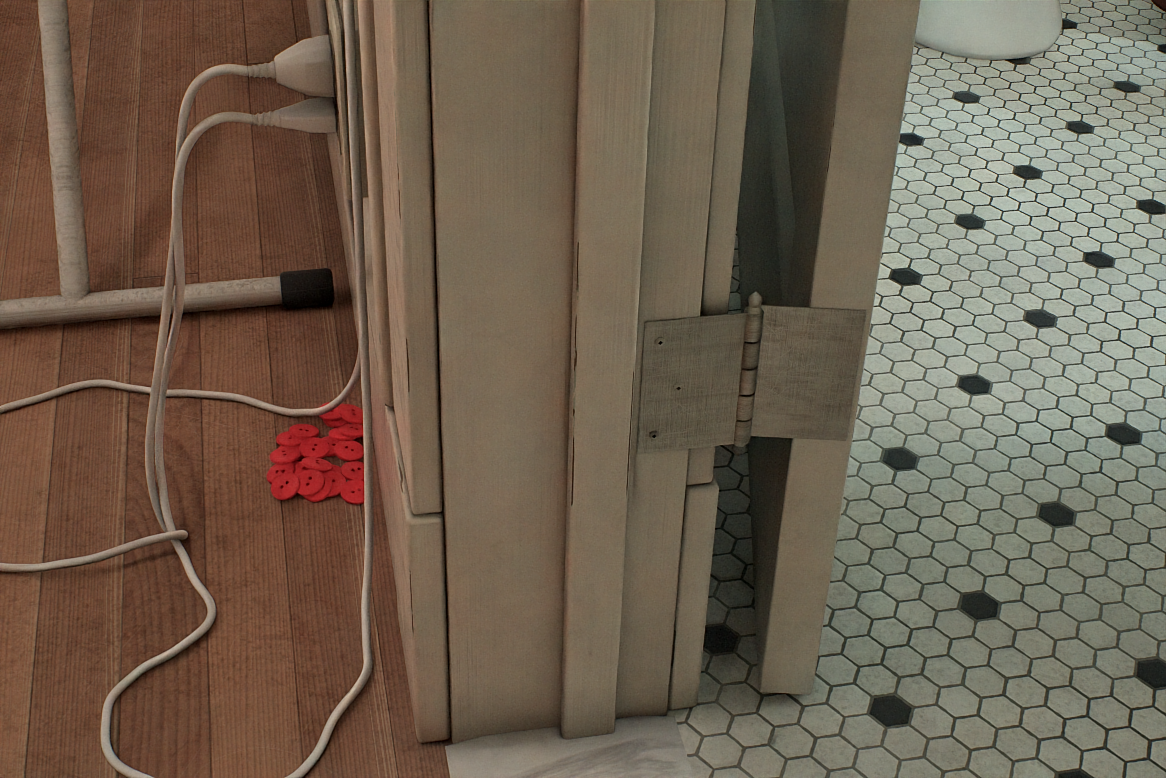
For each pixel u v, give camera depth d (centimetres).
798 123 112.1
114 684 109.0
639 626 102.5
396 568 109.9
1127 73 185.9
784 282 106.9
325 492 124.1
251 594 116.1
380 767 104.1
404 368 89.3
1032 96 180.6
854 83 82.1
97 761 103.8
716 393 92.5
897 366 139.8
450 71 77.8
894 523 123.8
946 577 119.2
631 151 80.9
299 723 106.8
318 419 132.1
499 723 105.3
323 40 99.4
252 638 112.7
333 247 152.5
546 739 105.6
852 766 105.0
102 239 152.7
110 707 106.8
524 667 102.7
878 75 81.8
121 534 120.7
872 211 86.4
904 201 161.7
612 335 87.3
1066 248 155.6
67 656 110.9
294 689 109.1
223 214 156.7
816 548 100.5
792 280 99.9
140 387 133.9
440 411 90.8
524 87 79.1
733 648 113.1
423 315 86.4
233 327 141.9
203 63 182.0
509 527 95.5
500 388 89.5
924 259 153.4
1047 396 136.9
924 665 112.2
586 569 97.0
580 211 82.5
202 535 120.9
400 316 88.5
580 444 91.3
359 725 106.8
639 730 106.4
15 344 139.2
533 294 86.3
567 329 88.0
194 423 131.3
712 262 88.0
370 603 115.7
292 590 116.5
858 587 118.2
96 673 109.8
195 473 126.4
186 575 117.5
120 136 168.4
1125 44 192.0
